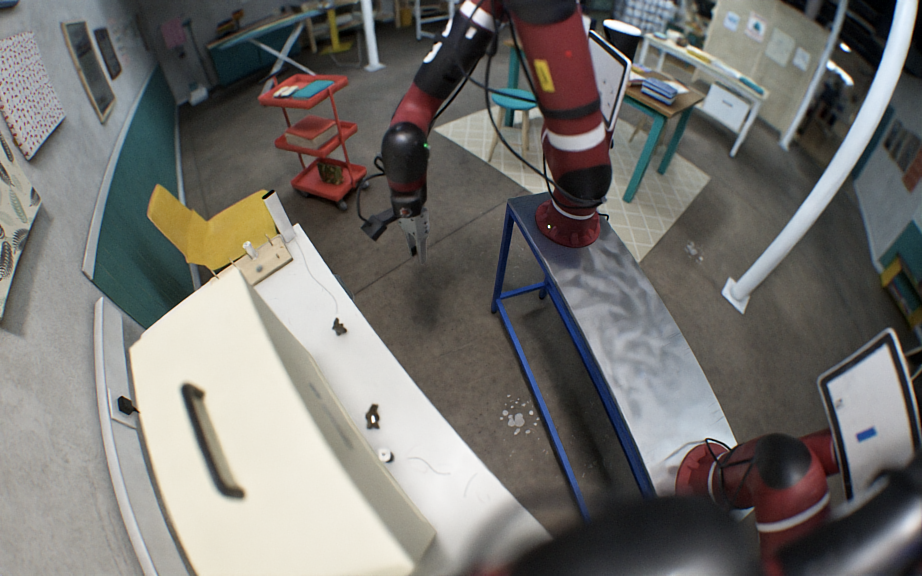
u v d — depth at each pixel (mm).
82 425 356
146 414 308
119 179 1010
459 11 489
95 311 575
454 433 635
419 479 584
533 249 976
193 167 2523
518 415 1363
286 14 3528
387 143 587
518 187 2162
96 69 808
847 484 192
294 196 2150
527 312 1640
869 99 446
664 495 107
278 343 428
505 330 1587
